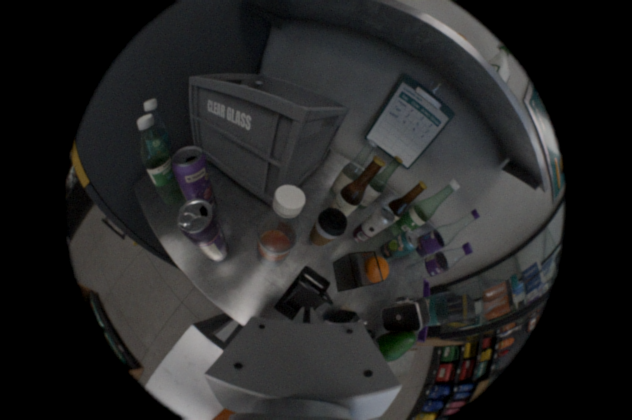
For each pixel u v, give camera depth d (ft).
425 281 2.205
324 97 1.232
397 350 0.544
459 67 0.359
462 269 1.826
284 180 0.938
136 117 0.449
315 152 1.307
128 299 1.035
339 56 0.994
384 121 1.231
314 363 0.198
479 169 0.967
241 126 0.808
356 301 0.958
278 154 0.841
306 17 0.648
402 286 1.185
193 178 0.588
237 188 1.192
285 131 0.717
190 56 0.508
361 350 0.236
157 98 0.542
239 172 1.135
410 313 0.697
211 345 0.469
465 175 1.118
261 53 1.179
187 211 0.473
